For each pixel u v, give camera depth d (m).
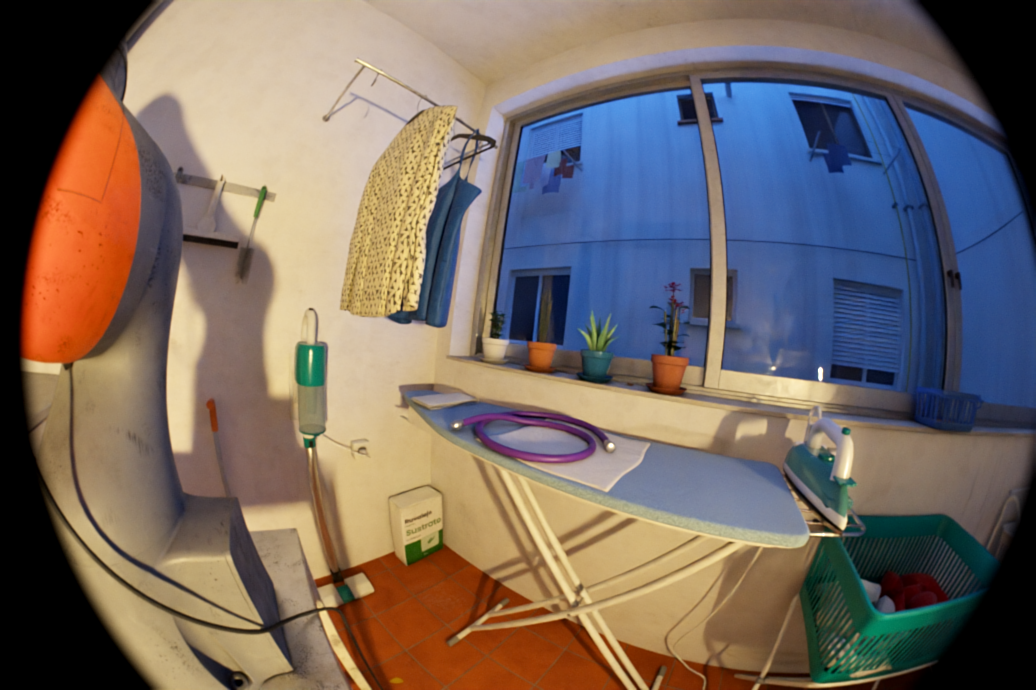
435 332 1.267
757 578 0.501
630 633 0.685
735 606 0.513
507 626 0.621
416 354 1.192
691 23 0.591
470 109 1.197
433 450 1.281
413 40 0.792
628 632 0.690
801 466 0.374
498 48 0.950
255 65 0.331
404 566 1.008
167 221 0.072
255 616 0.081
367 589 0.771
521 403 0.999
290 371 0.736
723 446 0.631
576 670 0.568
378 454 1.053
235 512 0.129
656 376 0.761
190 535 0.072
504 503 1.028
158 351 0.093
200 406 0.464
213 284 0.487
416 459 1.221
